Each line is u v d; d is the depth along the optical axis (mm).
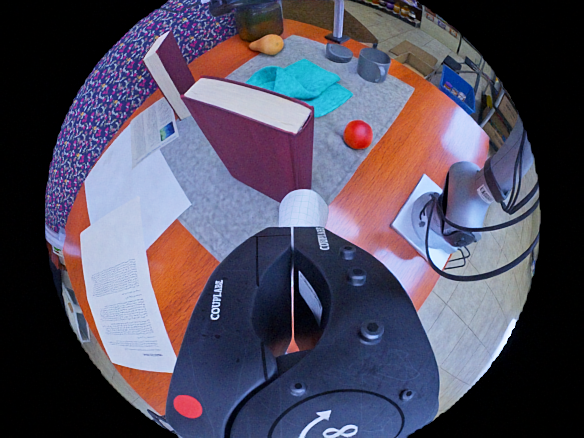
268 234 102
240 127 205
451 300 1025
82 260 391
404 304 55
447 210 267
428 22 1551
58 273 1006
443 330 979
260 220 389
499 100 704
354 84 466
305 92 415
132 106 486
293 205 150
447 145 417
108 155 471
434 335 979
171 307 359
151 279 374
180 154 438
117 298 361
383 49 1611
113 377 886
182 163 431
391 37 1704
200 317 52
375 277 67
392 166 408
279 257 81
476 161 404
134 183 432
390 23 1853
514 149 109
